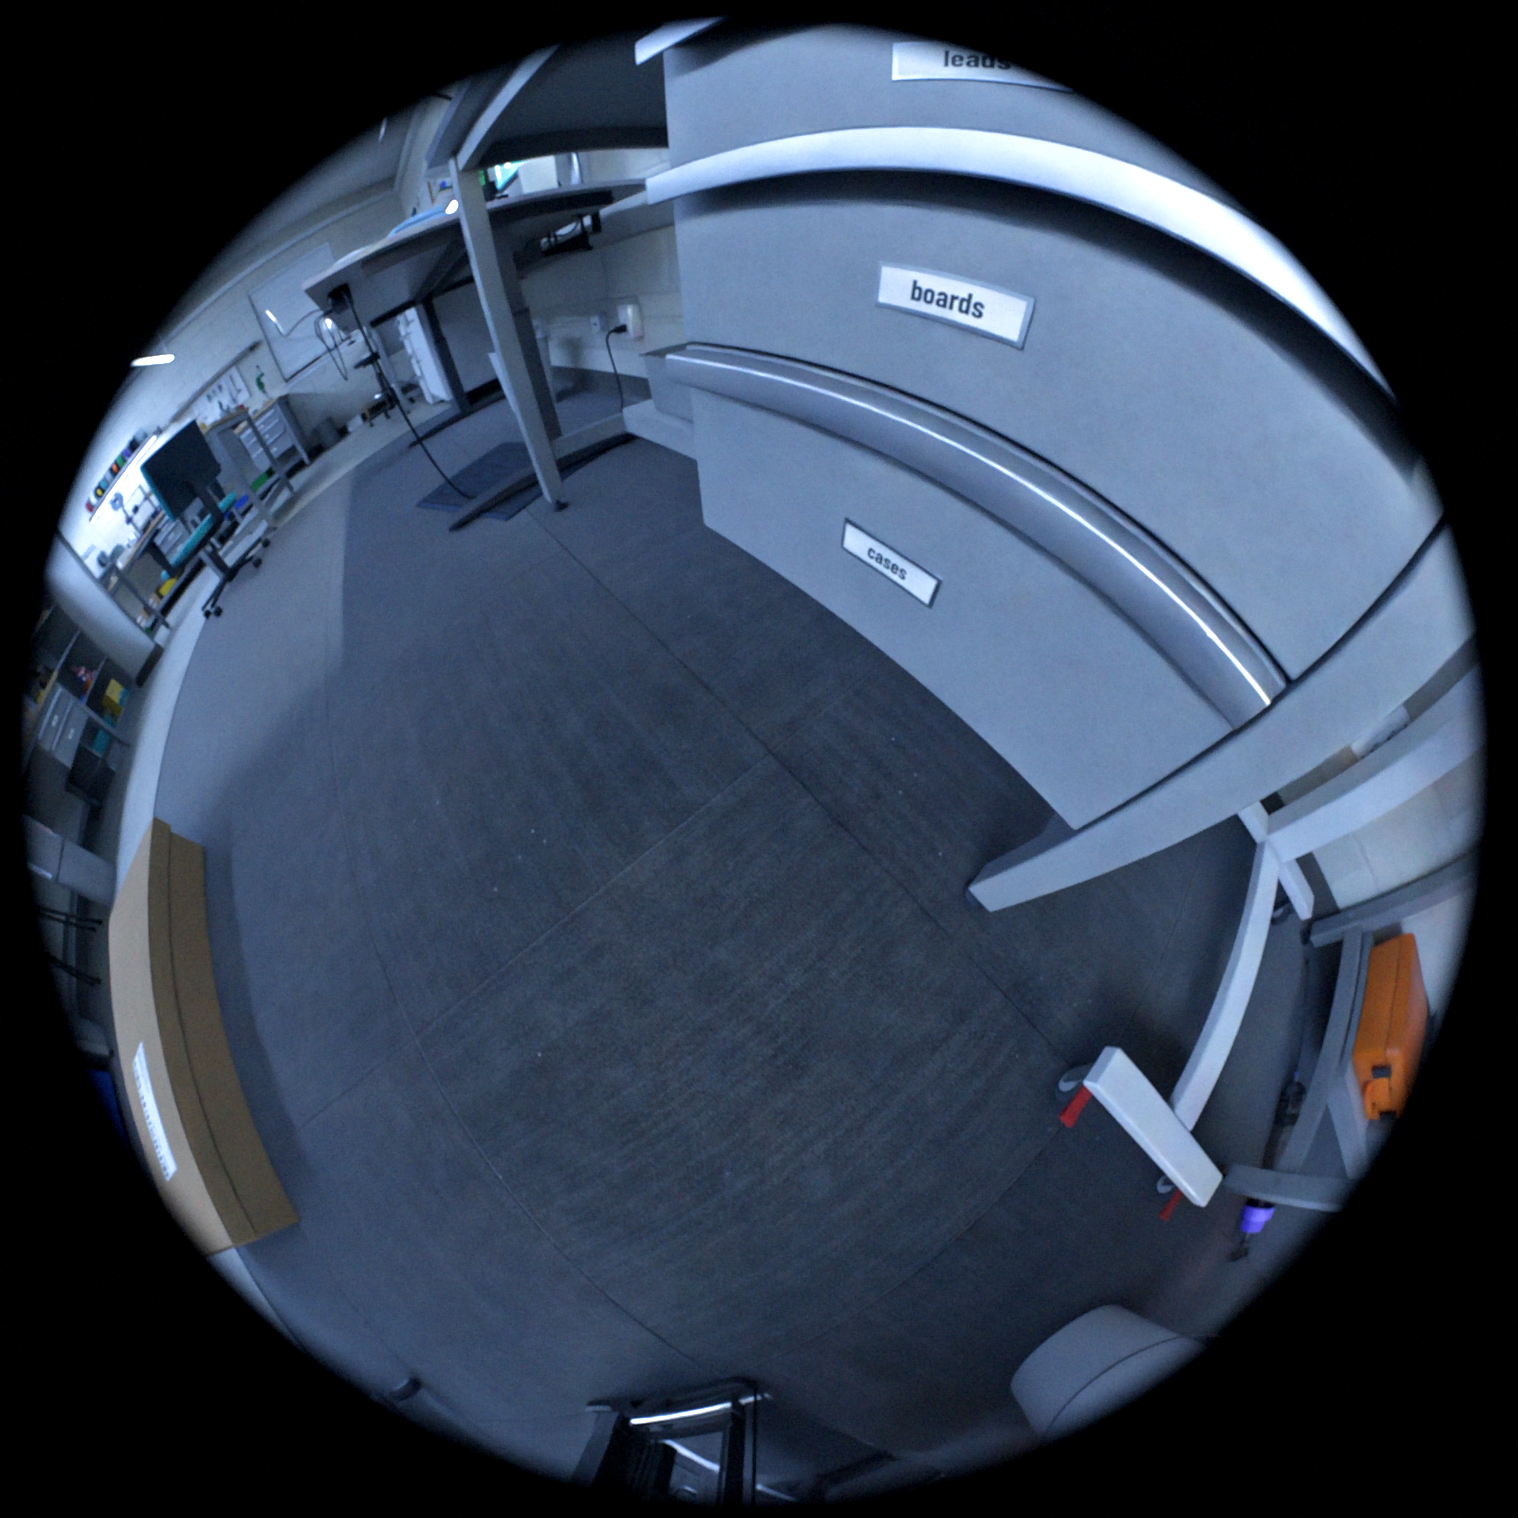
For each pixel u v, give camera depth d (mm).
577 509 809
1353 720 55
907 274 105
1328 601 53
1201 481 80
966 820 489
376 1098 313
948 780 513
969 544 199
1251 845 438
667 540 733
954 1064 364
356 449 1676
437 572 749
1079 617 170
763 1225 287
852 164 56
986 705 263
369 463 1362
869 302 130
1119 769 195
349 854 466
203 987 284
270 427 1373
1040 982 395
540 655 614
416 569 767
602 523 774
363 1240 184
